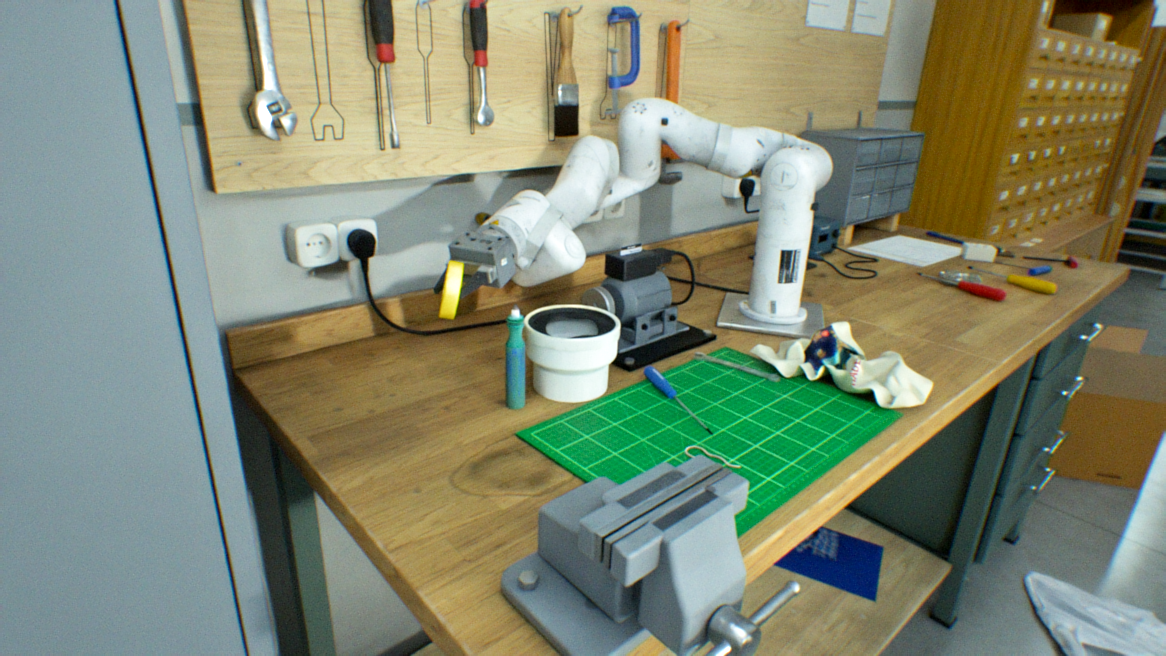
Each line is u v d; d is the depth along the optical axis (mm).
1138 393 2195
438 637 552
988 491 1540
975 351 1124
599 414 869
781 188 1122
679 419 863
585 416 862
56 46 421
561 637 510
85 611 531
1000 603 1775
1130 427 2235
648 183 1291
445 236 1198
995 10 2098
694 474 534
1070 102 2502
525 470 747
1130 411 2219
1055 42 2182
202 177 909
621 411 878
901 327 1224
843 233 1814
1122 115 3844
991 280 1541
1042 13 2178
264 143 918
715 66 1510
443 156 1111
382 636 1375
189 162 894
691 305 1305
